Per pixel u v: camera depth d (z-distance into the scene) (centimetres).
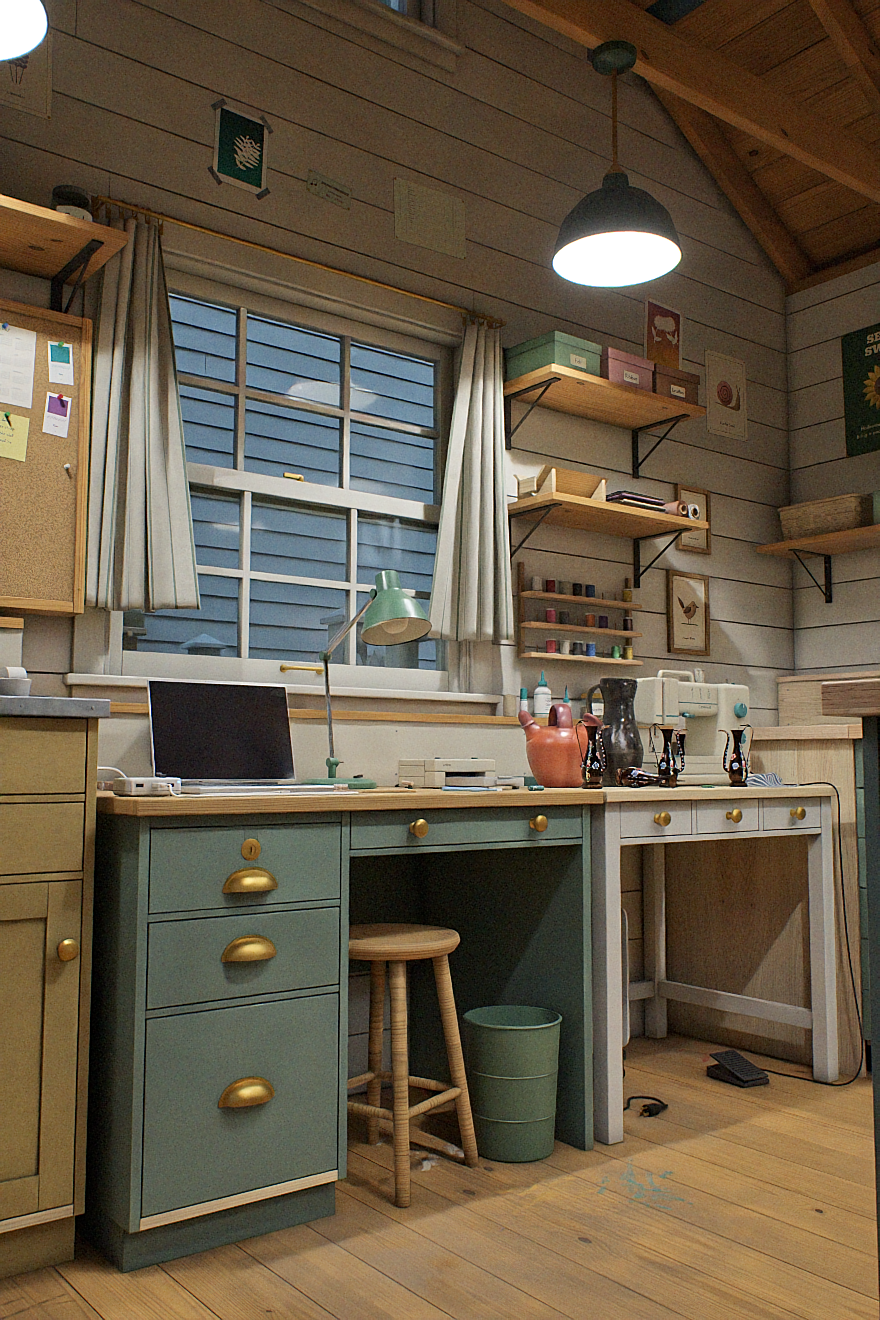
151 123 259.4
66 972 182.5
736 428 382.2
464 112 317.8
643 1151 235.1
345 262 289.5
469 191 317.2
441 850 217.9
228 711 233.8
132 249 244.0
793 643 393.6
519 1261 183.0
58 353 234.2
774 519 391.9
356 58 296.2
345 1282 175.5
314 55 288.2
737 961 323.1
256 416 489.5
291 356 502.2
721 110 296.4
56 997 181.3
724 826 268.4
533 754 266.2
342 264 288.9
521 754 303.7
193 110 266.1
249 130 274.8
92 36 252.1
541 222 333.1
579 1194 211.6
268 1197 191.0
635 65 277.4
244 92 274.9
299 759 262.3
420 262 304.5
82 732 186.7
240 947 189.1
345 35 294.5
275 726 239.0
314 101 287.2
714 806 266.7
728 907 326.6
